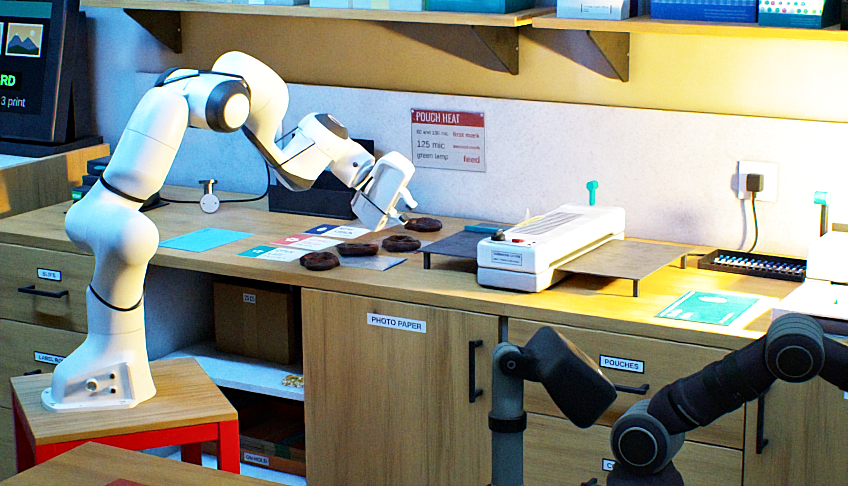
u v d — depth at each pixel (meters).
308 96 4.136
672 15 3.424
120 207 3.132
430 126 3.971
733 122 3.577
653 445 1.714
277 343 3.776
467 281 3.393
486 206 3.939
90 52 4.495
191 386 3.298
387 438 3.440
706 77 3.603
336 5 3.776
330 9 3.770
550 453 3.244
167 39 4.271
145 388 3.220
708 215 3.652
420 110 3.976
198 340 3.963
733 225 3.627
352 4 3.755
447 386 3.335
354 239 3.774
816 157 3.498
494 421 1.427
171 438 3.112
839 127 3.459
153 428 3.093
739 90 3.571
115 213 3.103
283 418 4.104
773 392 2.975
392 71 4.013
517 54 3.819
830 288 3.145
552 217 3.526
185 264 3.629
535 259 3.254
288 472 3.790
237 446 3.160
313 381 3.509
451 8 3.653
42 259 3.844
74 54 4.414
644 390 3.063
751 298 3.229
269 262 3.571
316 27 4.100
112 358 3.176
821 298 3.075
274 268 3.518
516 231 3.400
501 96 3.873
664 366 3.076
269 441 3.885
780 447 2.990
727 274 3.423
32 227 3.936
